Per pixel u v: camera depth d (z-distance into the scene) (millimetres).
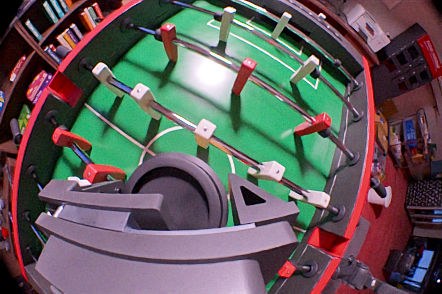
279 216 64
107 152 250
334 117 390
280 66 373
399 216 1737
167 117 212
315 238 277
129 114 272
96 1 492
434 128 774
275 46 288
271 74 360
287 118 346
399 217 1736
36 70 345
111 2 602
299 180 328
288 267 183
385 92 1143
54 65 441
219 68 331
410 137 1108
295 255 286
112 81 196
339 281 376
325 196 214
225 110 316
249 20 391
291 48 403
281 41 399
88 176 146
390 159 1741
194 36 335
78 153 166
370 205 1418
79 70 180
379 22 641
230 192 96
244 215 66
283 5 309
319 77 298
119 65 280
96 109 255
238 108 323
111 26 186
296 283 220
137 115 276
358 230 429
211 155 295
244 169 305
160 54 307
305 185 329
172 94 298
